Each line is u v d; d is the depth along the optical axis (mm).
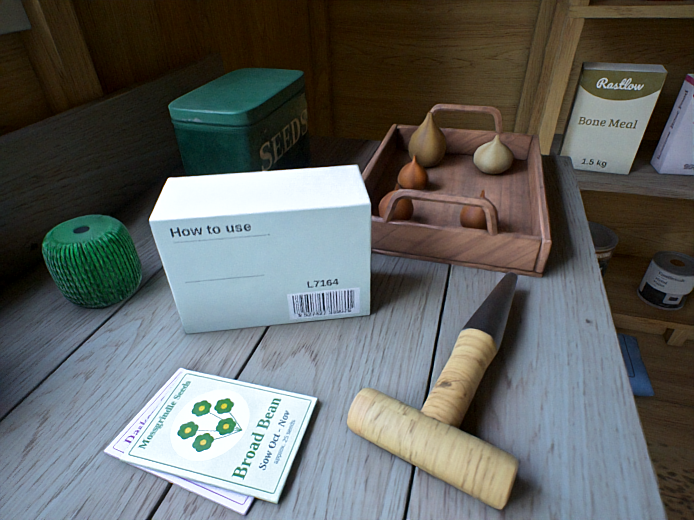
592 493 286
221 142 523
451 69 1281
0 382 369
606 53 1160
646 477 294
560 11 1061
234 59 932
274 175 396
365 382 360
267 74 635
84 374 373
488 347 351
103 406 347
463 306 430
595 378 359
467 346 348
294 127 625
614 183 1001
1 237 458
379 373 367
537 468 300
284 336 403
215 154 535
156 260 504
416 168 582
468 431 323
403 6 1226
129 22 655
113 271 424
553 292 444
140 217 583
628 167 1024
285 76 624
